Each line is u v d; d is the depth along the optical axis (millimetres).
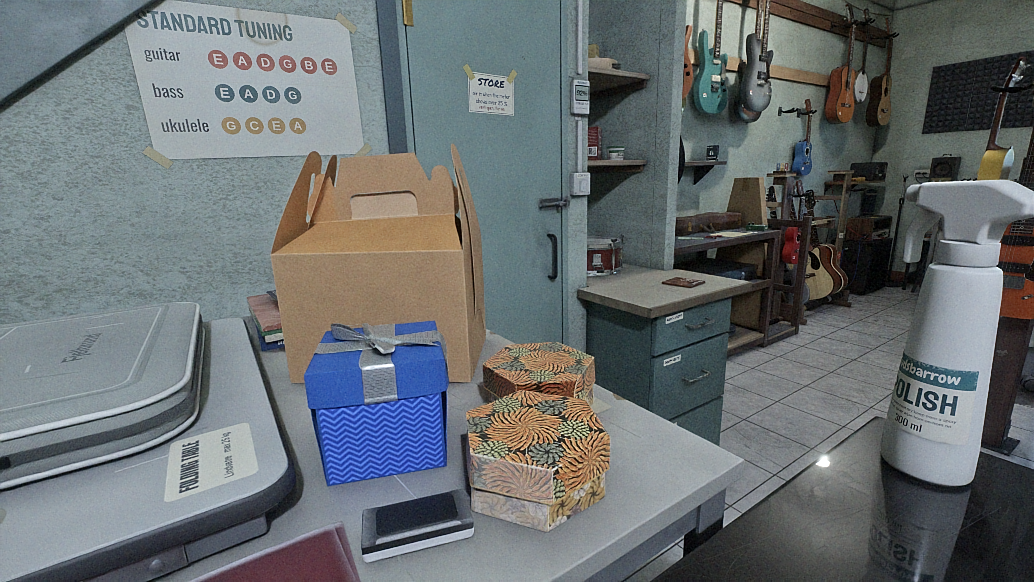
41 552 257
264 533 322
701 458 390
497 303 1432
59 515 286
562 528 318
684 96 2570
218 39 936
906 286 4555
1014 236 1688
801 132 3921
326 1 1031
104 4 822
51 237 854
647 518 324
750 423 2187
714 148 3138
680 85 1714
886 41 4487
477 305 604
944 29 4179
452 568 288
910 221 4595
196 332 508
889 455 389
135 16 862
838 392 2460
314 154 571
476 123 1284
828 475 383
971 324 336
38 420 316
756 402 2383
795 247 3375
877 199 4794
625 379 1554
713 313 1566
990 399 1928
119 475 324
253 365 515
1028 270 1670
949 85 4193
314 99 1051
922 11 4284
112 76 860
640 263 1953
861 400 2368
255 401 429
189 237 970
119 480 318
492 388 466
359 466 369
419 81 1175
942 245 349
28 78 787
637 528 318
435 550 302
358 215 587
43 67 794
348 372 348
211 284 1007
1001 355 1879
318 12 1026
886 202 4734
